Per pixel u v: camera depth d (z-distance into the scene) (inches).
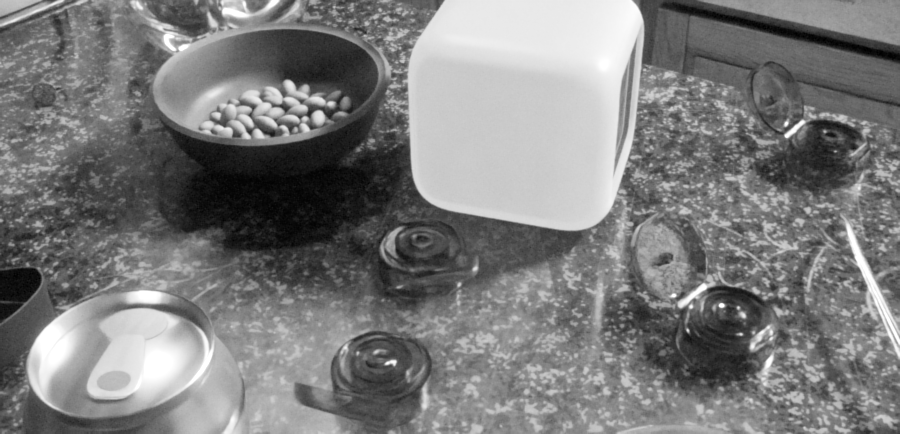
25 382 19.16
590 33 20.39
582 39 20.19
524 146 20.54
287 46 25.92
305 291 20.96
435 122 20.87
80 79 27.66
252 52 25.85
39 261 21.84
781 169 23.89
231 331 20.10
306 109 24.59
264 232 22.46
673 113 25.82
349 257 21.75
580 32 20.40
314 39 25.76
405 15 30.14
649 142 24.85
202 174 24.18
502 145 20.67
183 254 21.93
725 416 18.21
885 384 18.72
